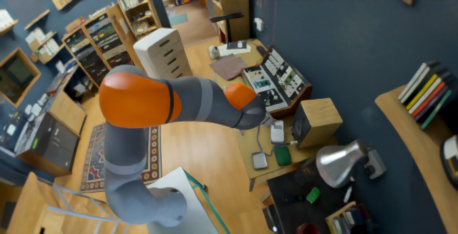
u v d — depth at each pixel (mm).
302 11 735
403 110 229
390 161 419
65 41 1683
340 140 756
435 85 136
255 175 740
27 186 555
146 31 2328
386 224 405
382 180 464
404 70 298
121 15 2118
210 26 3715
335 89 709
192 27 3874
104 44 2050
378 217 466
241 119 469
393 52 321
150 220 483
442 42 136
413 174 299
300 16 773
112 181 401
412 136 190
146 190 503
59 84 1828
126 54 2339
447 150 123
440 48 147
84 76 2557
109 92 244
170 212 654
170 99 320
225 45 1511
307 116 628
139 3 1950
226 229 1022
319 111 629
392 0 237
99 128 2119
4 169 873
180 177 884
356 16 417
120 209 403
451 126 154
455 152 100
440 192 105
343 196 581
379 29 342
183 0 6222
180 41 1864
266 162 752
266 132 872
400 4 217
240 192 1364
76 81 2684
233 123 473
